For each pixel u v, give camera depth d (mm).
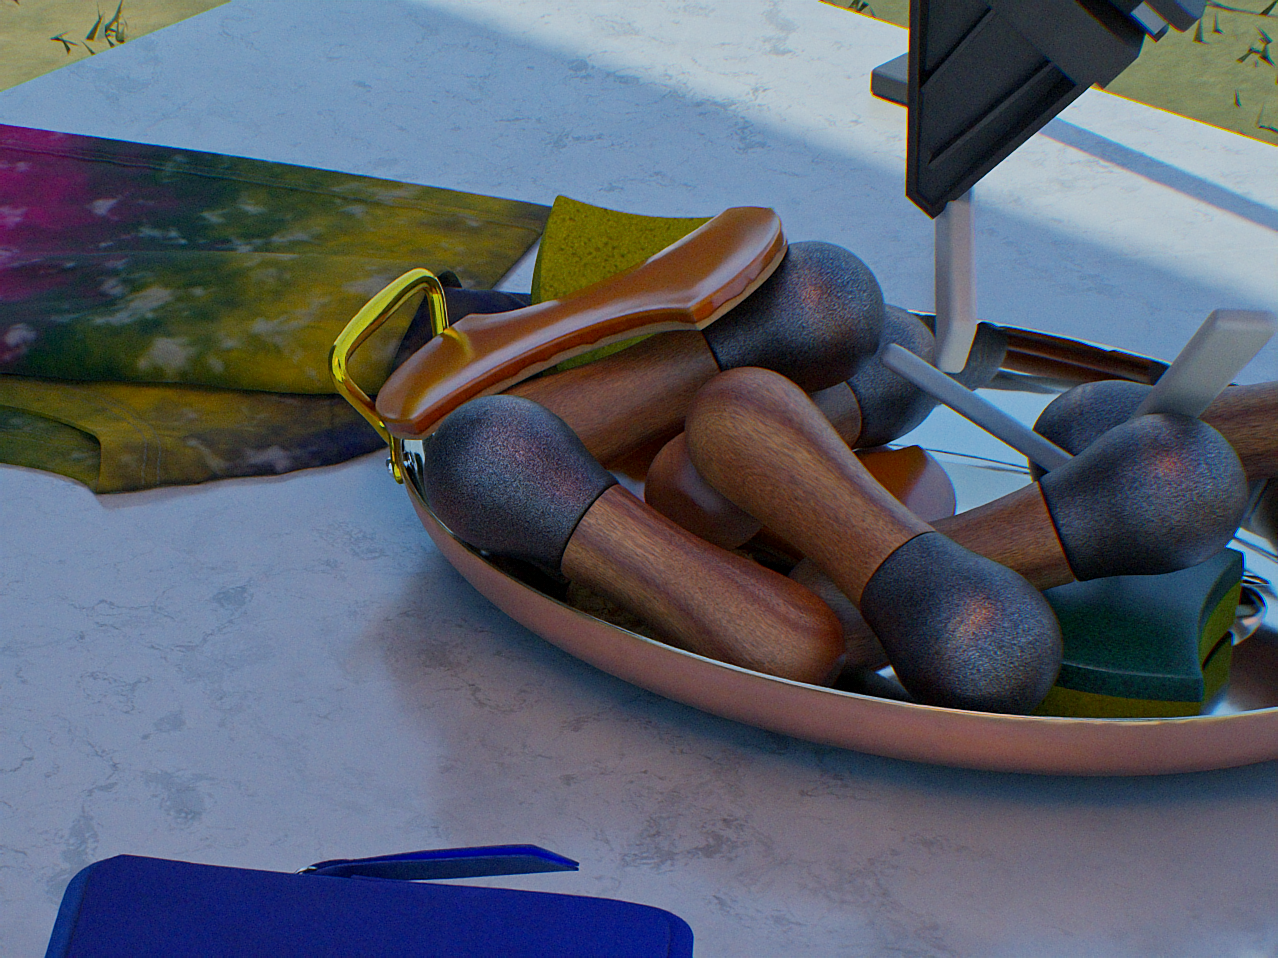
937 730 1005
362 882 952
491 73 1506
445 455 1063
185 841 1023
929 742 1011
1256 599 1118
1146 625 1053
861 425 1147
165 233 1368
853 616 1057
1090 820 1019
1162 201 1377
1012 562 1050
